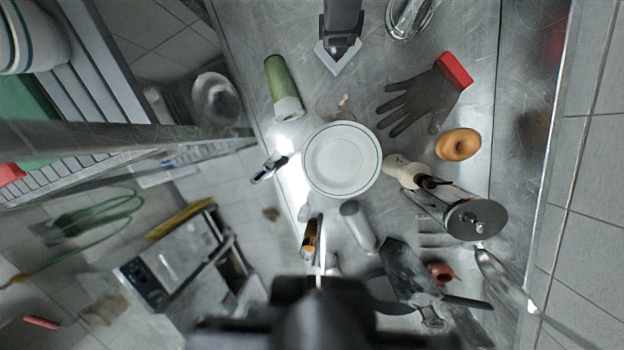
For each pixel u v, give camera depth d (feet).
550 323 0.516
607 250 0.827
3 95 0.852
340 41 0.825
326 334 0.187
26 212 2.997
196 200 5.842
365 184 1.271
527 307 0.559
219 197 5.592
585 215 0.877
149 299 3.277
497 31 1.001
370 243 1.459
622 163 0.722
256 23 1.216
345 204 1.463
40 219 3.116
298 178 1.618
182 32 1.583
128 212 4.381
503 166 1.173
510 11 0.923
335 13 0.616
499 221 0.855
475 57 1.062
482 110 1.154
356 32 0.731
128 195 4.354
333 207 1.664
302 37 1.195
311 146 1.245
